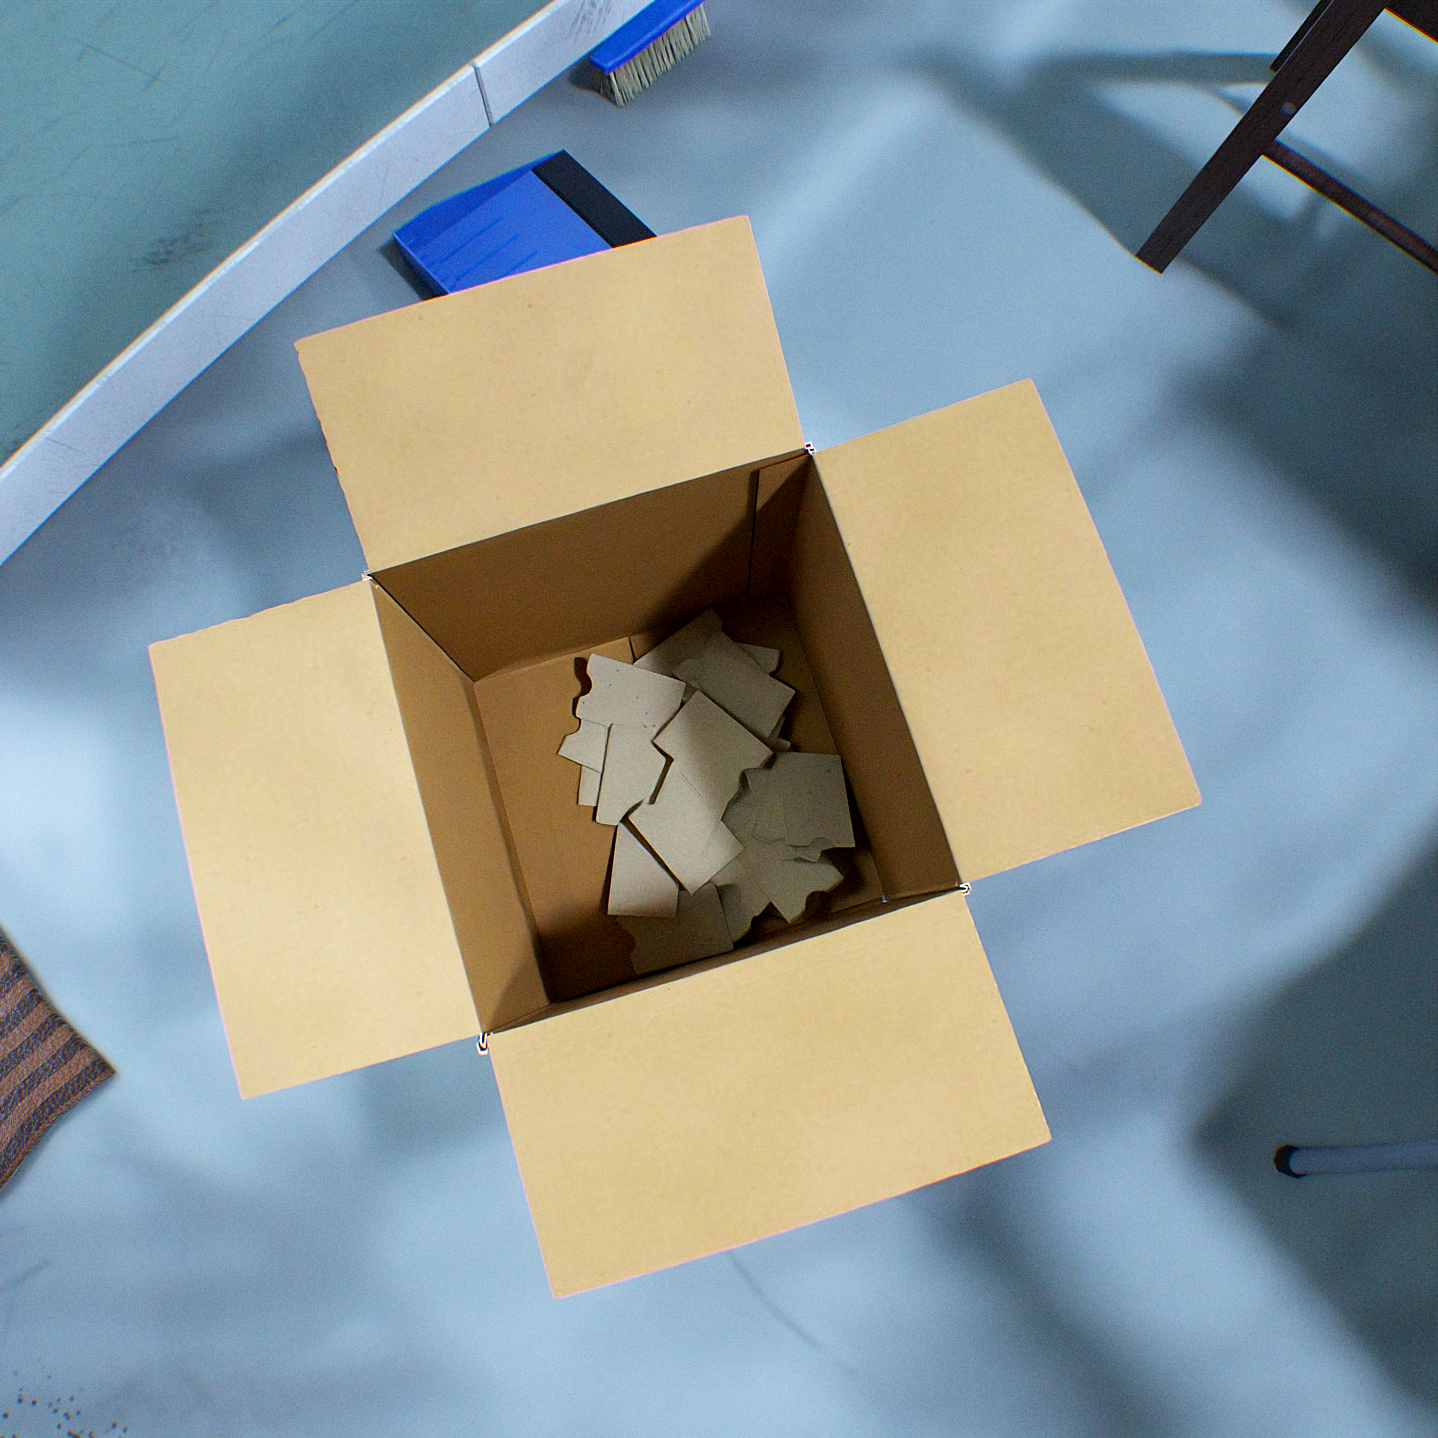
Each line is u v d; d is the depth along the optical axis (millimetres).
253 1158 844
